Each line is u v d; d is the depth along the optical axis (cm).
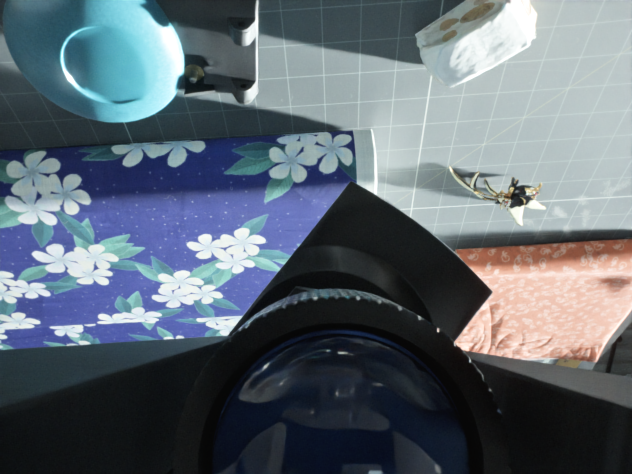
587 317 66.8
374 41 37.0
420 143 44.4
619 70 39.5
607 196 50.2
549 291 61.9
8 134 42.7
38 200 41.3
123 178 40.6
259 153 40.6
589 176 48.0
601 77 39.9
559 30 36.8
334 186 40.7
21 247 45.3
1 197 41.1
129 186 40.7
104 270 48.1
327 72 38.9
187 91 31.6
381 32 36.5
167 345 5.0
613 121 43.2
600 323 68.1
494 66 38.9
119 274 48.7
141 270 48.3
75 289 50.7
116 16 26.8
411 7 35.2
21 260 46.7
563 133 44.0
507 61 38.6
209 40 29.3
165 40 28.3
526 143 44.8
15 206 41.6
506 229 53.7
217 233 44.5
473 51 34.8
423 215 51.7
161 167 40.6
